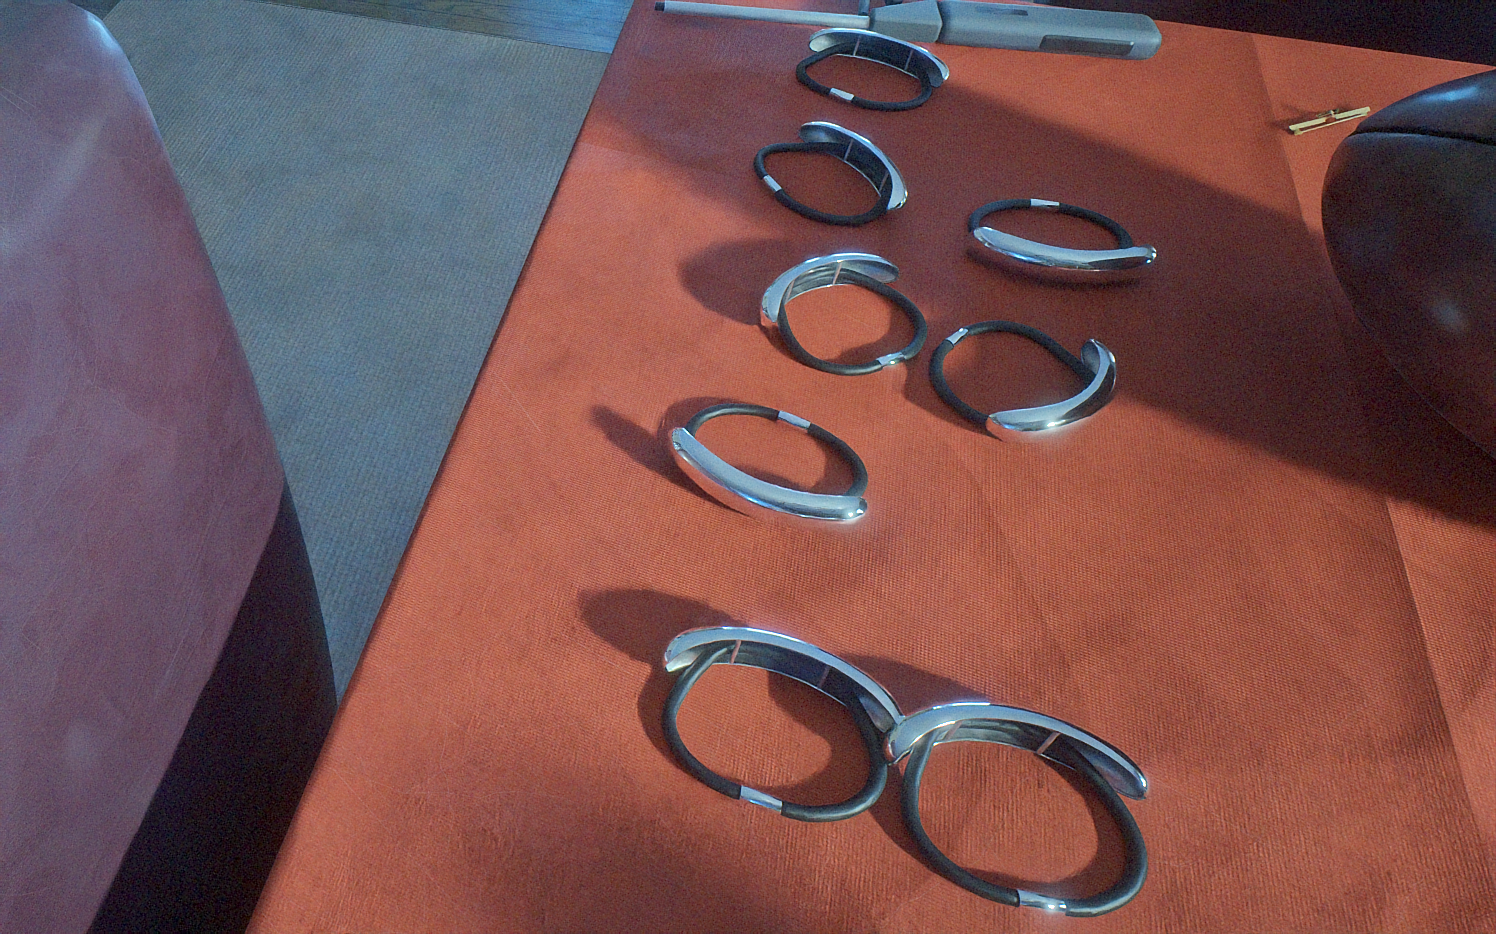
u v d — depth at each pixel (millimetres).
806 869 387
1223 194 611
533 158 1878
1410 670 417
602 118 710
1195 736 407
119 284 424
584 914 383
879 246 606
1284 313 547
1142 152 642
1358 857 374
